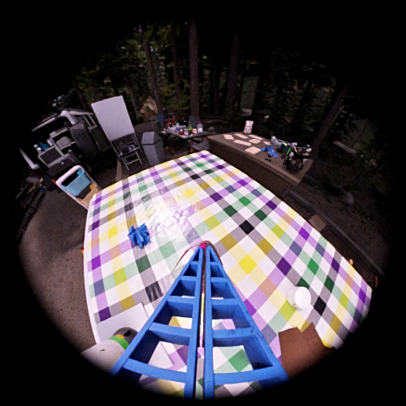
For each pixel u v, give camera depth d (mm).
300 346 170
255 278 373
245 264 414
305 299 263
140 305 292
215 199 655
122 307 283
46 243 1023
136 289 337
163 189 717
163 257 433
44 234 1125
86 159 1256
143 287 346
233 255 441
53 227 1257
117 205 625
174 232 513
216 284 50
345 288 266
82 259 1002
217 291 52
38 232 1123
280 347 190
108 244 451
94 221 537
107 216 566
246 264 413
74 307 604
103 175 2362
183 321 277
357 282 261
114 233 495
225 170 867
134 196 678
